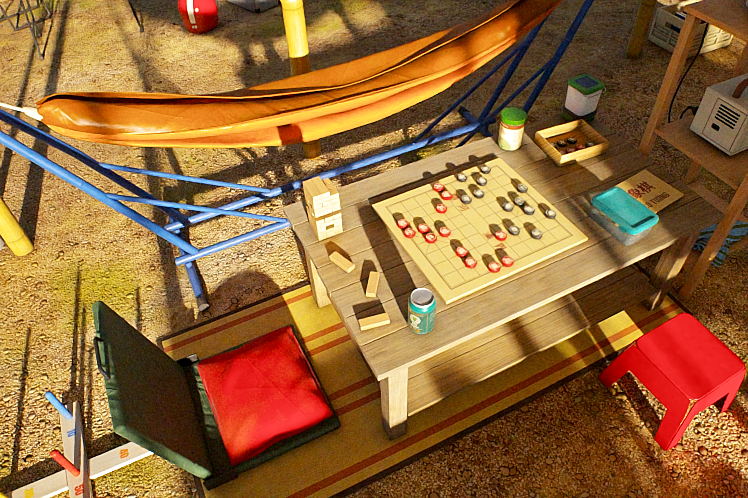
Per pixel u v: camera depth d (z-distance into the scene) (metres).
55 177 2.693
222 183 2.269
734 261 2.175
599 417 1.751
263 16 3.849
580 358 1.896
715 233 1.811
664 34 3.325
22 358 1.974
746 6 1.598
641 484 1.601
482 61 2.234
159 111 1.806
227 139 1.971
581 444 1.693
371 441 1.721
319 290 2.010
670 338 1.673
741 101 1.680
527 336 1.830
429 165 1.899
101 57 3.537
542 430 1.730
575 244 1.614
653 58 3.290
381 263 1.602
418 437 1.725
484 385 1.840
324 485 1.632
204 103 1.900
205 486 1.598
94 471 1.663
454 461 1.673
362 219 1.729
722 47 3.371
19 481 1.663
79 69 3.440
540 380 1.844
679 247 1.783
